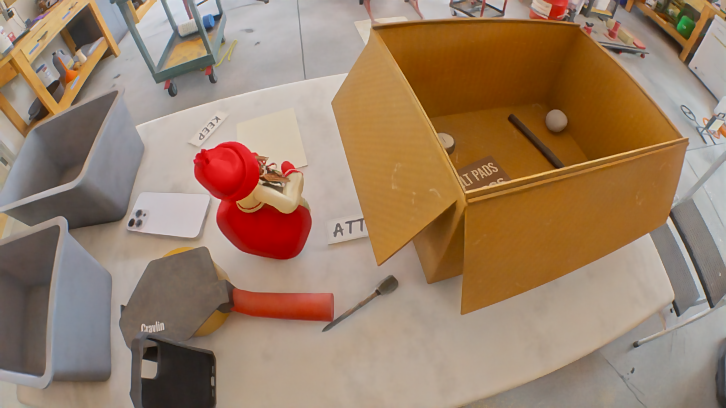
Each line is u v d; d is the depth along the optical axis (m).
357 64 0.382
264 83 1.764
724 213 1.200
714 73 1.779
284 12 2.295
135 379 0.192
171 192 0.474
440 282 0.390
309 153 0.501
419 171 0.273
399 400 0.318
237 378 0.330
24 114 1.456
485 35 0.395
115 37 2.300
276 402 0.317
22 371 0.274
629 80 0.332
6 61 0.931
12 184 0.357
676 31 2.162
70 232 0.438
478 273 0.263
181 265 0.347
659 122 0.301
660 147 0.249
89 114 0.441
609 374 0.885
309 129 0.529
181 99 1.756
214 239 0.428
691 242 0.668
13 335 0.290
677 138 0.276
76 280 0.296
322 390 0.326
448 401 0.314
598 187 0.250
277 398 0.320
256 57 1.930
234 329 0.363
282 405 0.315
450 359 0.340
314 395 0.322
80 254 0.317
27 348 0.309
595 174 0.242
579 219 0.263
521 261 0.269
